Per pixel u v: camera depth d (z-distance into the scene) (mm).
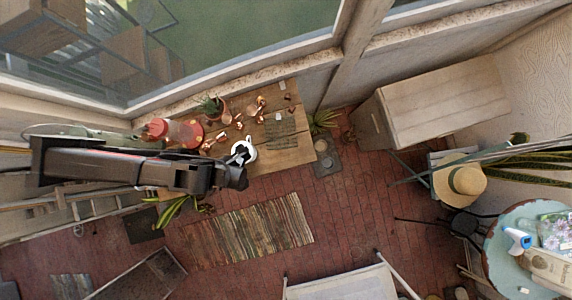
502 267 569
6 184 636
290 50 486
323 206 1352
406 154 1262
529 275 556
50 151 179
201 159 301
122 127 579
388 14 458
